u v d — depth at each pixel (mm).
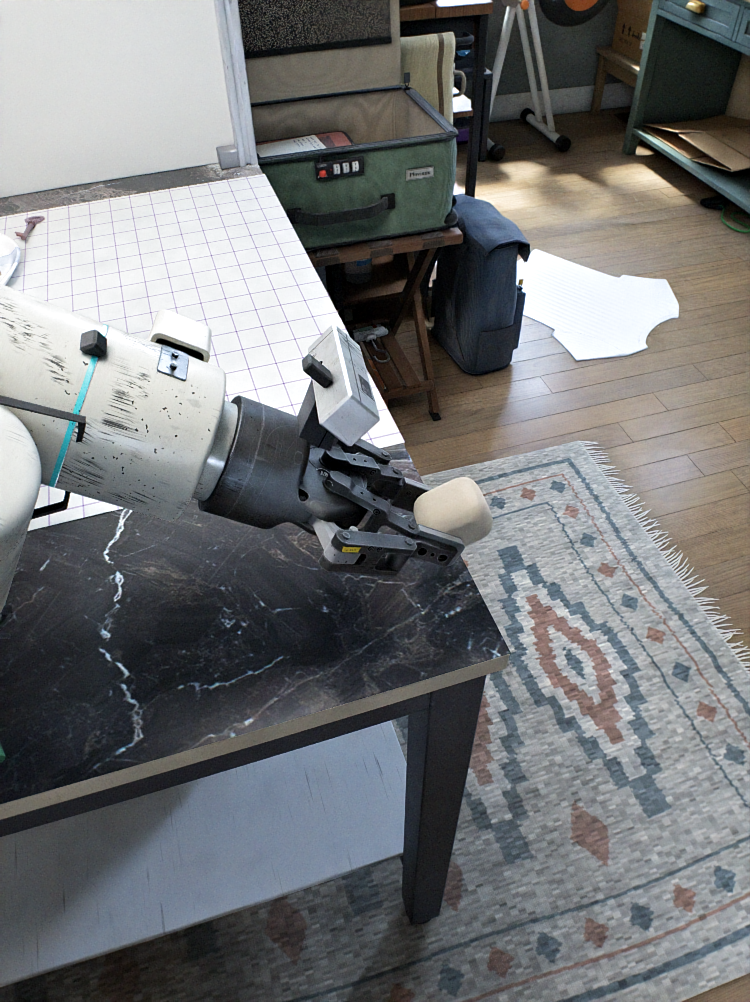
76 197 1086
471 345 2040
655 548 1648
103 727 501
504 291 1921
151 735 497
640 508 1736
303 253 949
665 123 3113
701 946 1099
